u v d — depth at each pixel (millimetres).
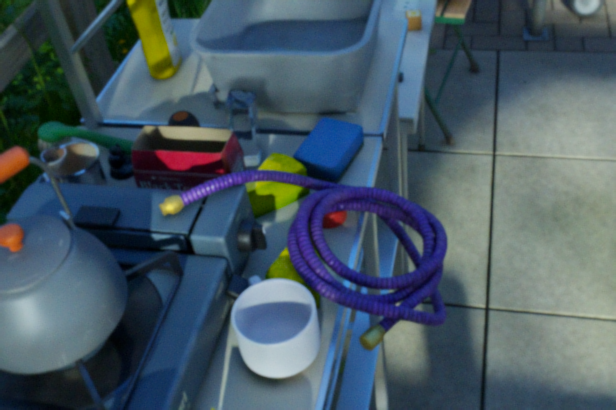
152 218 780
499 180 2068
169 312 715
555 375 1586
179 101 1108
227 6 1124
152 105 1109
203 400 712
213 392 718
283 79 1000
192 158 882
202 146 946
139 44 1254
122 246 808
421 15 1550
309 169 927
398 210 853
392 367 1649
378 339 726
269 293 741
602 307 1706
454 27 2387
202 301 721
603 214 1925
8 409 642
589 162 2081
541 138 2184
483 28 2685
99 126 1081
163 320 707
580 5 2637
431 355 1661
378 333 727
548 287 1768
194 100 1106
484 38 2634
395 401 1584
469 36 2657
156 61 1132
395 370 1642
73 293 613
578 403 1530
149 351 675
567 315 1707
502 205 1993
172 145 956
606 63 2434
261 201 887
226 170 884
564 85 2368
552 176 2056
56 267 605
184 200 776
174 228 765
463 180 2086
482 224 1949
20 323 598
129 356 678
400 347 1687
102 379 662
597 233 1878
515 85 2398
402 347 1686
